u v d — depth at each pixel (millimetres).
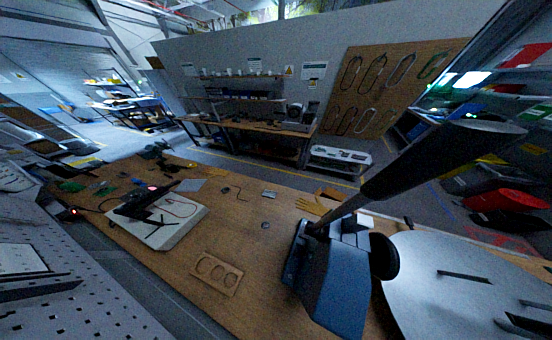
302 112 1480
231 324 380
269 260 511
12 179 493
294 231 606
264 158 2541
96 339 198
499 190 1329
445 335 314
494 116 1708
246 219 660
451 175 1873
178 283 457
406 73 1199
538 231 1201
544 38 1708
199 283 457
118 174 944
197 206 632
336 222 309
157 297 380
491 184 1428
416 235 511
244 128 1834
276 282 457
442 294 373
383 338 357
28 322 182
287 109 1520
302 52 1368
